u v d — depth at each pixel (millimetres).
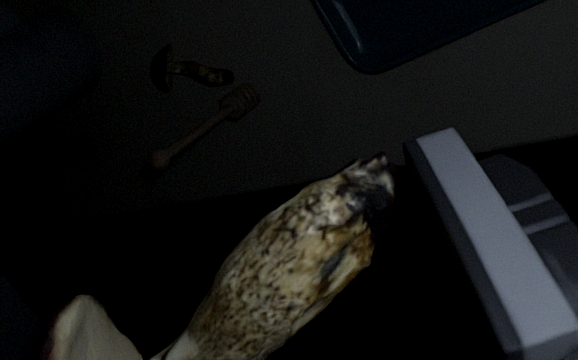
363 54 335
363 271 1561
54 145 527
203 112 442
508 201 60
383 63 327
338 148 395
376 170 73
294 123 403
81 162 537
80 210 624
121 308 935
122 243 958
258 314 70
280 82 389
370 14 322
